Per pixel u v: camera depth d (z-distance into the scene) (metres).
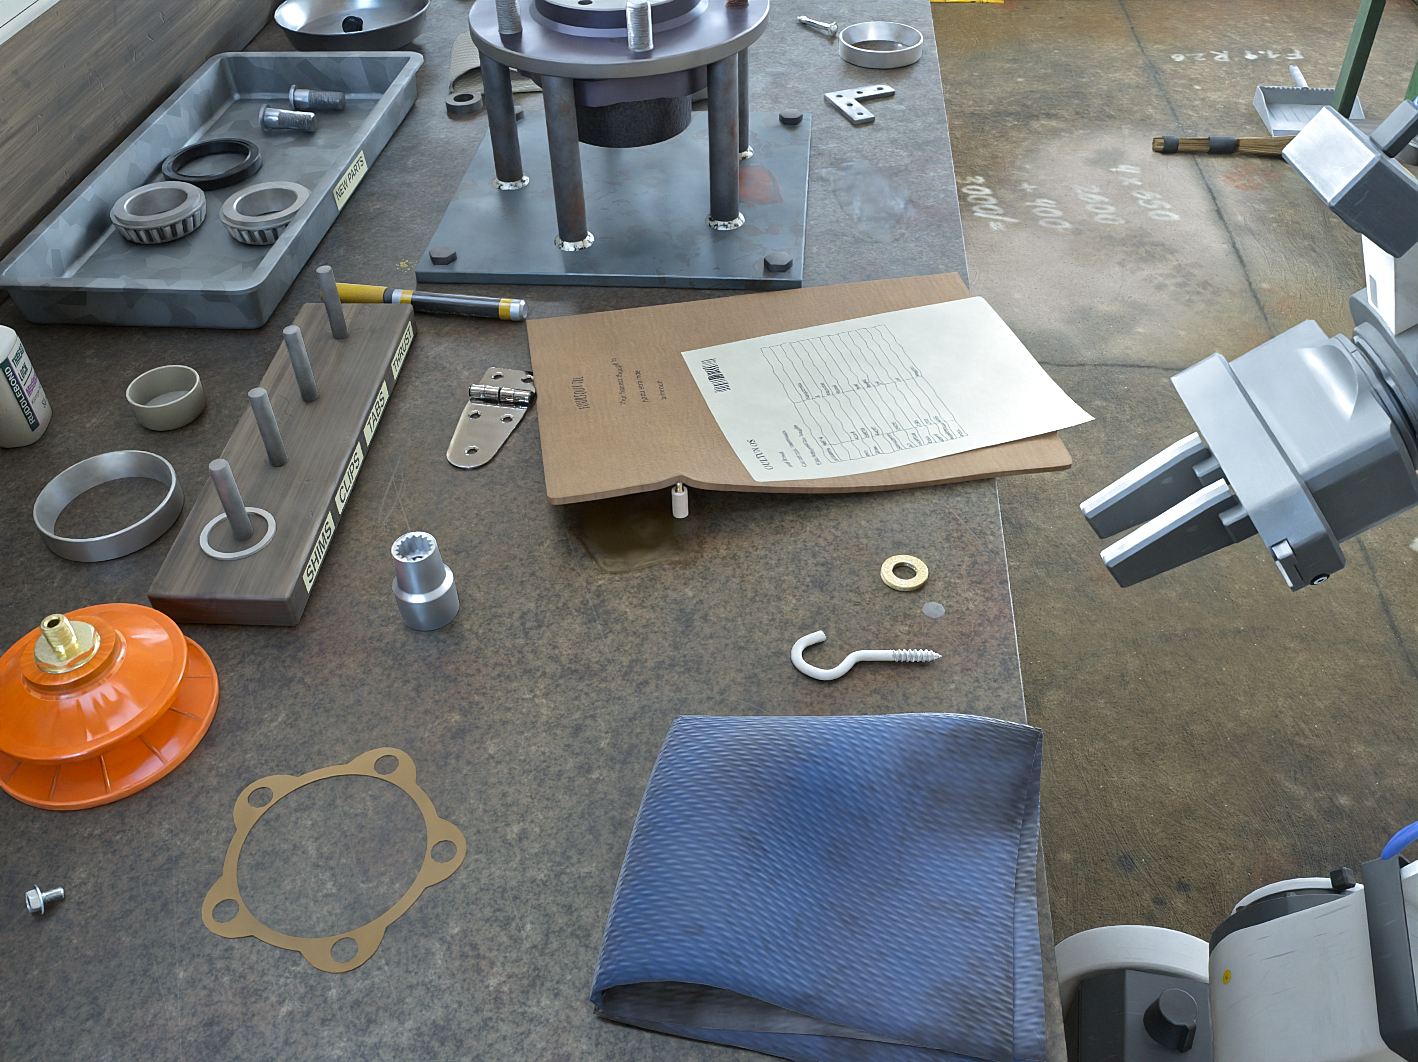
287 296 0.848
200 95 1.046
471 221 0.898
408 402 0.752
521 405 0.746
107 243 0.907
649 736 0.559
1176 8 3.622
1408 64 3.298
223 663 0.597
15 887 0.506
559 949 0.482
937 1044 0.444
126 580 0.642
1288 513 0.470
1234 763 1.600
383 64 1.070
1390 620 1.778
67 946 0.485
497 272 0.844
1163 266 2.522
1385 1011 0.666
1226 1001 0.770
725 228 0.879
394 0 1.215
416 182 0.969
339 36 1.106
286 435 0.695
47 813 0.533
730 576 0.633
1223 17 3.564
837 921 0.481
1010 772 0.514
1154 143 2.891
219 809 0.534
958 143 2.962
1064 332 2.350
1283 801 1.553
